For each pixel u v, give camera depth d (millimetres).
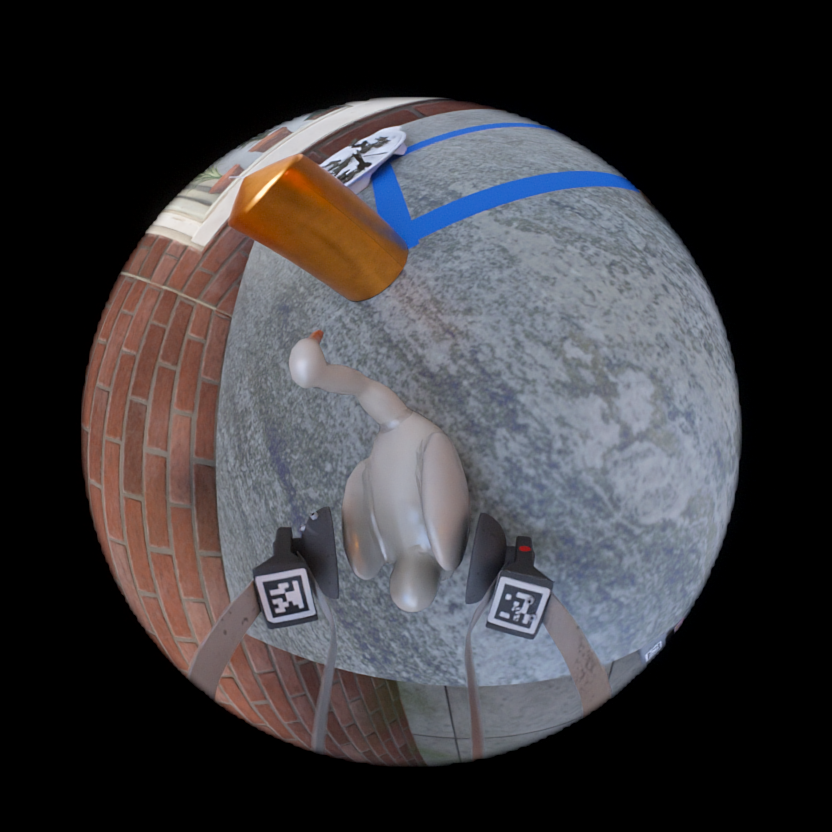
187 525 552
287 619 85
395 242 206
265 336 312
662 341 118
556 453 145
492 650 137
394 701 851
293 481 239
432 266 208
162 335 579
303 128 318
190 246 506
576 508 134
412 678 155
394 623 171
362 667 175
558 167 161
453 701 779
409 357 202
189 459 611
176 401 608
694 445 101
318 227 158
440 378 187
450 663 146
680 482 104
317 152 392
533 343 160
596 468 132
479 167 206
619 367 132
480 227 193
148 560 410
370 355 220
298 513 230
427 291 205
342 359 235
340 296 254
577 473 137
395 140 271
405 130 311
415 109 290
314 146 368
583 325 146
